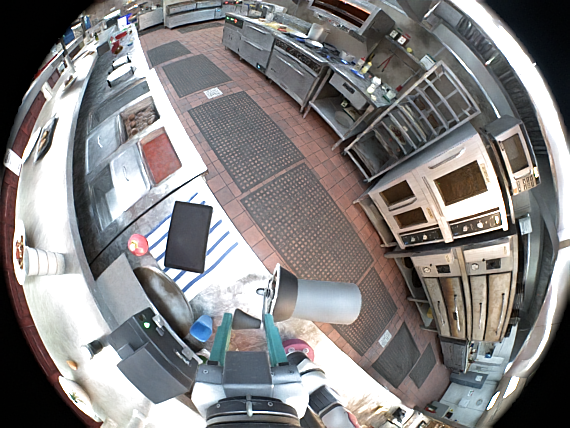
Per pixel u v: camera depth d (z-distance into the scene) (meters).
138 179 0.485
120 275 0.267
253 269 0.565
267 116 1.866
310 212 1.720
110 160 0.441
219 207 0.578
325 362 0.543
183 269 0.471
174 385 0.156
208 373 0.077
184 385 0.167
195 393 0.053
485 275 0.704
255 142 1.726
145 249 0.419
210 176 1.487
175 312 0.402
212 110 1.654
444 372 2.052
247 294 0.536
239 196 1.534
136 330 0.189
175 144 0.569
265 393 0.061
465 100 0.741
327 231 1.730
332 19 0.883
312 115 2.125
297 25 1.304
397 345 1.689
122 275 0.269
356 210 1.932
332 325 1.498
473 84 0.561
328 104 1.874
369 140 1.945
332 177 1.932
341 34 1.229
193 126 1.539
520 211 0.476
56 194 0.157
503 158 0.375
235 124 1.706
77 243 0.203
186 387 0.166
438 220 1.047
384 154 1.984
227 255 0.547
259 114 1.845
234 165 1.583
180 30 1.975
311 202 1.751
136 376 0.126
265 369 0.076
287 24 1.359
